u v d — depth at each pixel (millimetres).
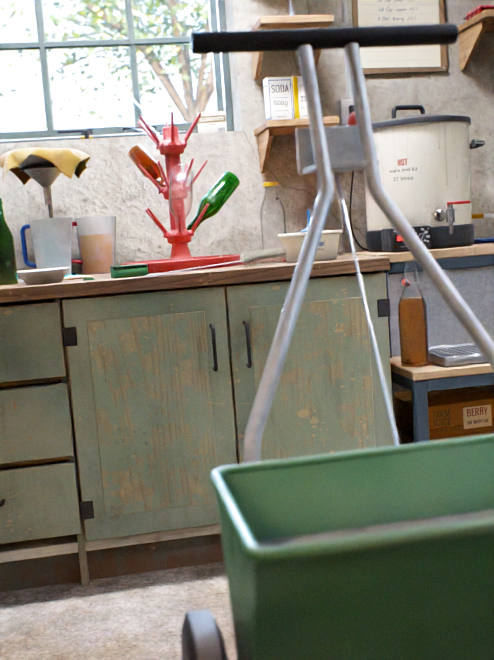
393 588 656
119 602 2186
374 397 2374
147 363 2248
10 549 2272
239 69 2847
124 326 2227
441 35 1043
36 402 2210
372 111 2943
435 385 2351
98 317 2216
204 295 2259
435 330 2651
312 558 621
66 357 2237
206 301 2262
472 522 634
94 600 2210
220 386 2293
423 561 646
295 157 2912
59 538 2329
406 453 862
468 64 2936
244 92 2858
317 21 2638
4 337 2178
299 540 808
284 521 824
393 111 2758
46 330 2195
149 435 2269
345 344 2341
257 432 879
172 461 2288
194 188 2861
